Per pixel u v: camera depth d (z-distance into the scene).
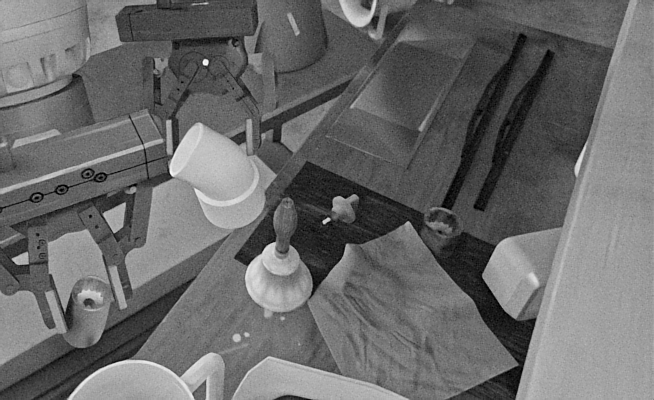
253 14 0.473
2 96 0.314
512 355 0.627
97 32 2.688
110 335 1.325
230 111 1.098
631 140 0.373
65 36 0.318
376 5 2.405
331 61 1.211
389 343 0.636
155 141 0.291
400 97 0.960
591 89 0.963
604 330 0.278
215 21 0.479
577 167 0.817
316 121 2.176
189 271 1.399
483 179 0.821
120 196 0.984
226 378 0.618
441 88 0.974
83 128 0.301
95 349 1.300
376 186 0.816
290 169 0.845
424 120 0.915
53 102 0.329
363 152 0.868
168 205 1.481
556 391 0.258
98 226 0.376
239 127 1.064
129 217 0.408
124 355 1.307
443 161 0.849
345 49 1.242
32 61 0.307
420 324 0.652
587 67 1.008
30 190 0.276
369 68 1.025
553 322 0.281
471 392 0.599
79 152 0.287
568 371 0.264
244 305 0.682
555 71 1.003
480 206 0.777
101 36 2.662
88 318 0.386
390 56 1.048
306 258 0.727
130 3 2.882
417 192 0.806
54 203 0.287
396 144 0.876
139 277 1.323
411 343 0.635
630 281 0.298
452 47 1.063
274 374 0.563
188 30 0.488
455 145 0.874
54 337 1.231
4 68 0.308
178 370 0.626
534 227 0.755
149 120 0.304
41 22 0.304
